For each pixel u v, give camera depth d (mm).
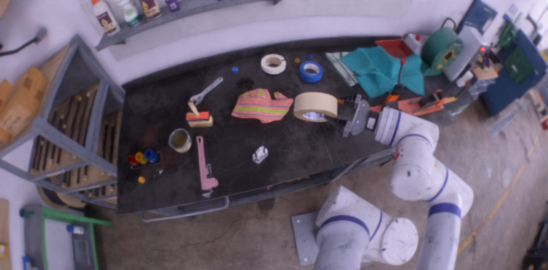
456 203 285
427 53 1017
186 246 1425
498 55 1543
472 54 856
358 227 459
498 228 1227
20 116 324
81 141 671
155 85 992
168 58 925
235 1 619
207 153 818
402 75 1013
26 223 614
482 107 2051
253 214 1551
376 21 996
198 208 1361
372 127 489
